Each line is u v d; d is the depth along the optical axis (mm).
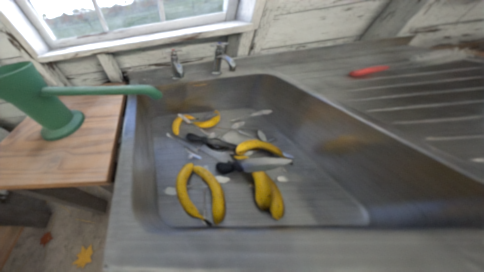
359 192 362
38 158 384
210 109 726
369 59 548
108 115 496
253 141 518
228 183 451
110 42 637
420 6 512
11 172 360
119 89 368
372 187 337
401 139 284
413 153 272
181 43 695
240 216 381
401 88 401
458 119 304
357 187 364
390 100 372
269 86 584
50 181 323
